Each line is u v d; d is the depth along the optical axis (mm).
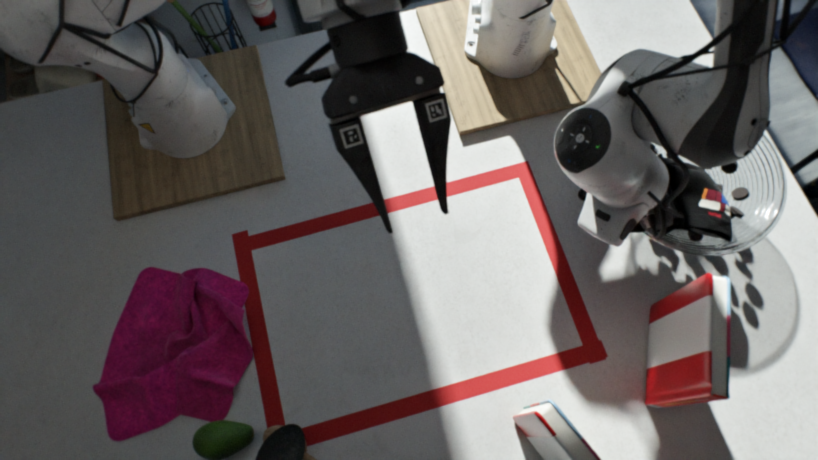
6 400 858
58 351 885
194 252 945
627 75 591
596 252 938
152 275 928
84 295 919
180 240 953
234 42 1791
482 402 850
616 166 580
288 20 1970
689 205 842
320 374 868
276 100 1056
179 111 899
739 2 468
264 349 883
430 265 932
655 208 726
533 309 903
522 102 1031
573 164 589
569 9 1110
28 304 914
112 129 1018
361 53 392
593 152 570
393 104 431
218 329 878
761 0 470
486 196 978
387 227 457
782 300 904
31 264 940
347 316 902
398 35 400
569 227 955
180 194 968
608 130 562
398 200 977
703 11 2238
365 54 392
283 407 851
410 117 1039
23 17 645
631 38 1102
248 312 905
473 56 1060
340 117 423
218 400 852
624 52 1089
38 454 829
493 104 1030
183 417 847
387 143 1019
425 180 991
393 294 914
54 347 888
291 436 813
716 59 507
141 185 975
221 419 843
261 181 977
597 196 677
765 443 825
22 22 647
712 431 832
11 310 911
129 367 873
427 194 980
